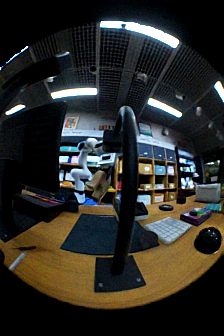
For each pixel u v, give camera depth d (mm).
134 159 88
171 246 93
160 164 2038
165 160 1795
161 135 2511
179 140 2615
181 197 403
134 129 98
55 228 161
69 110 2287
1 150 124
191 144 2722
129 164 87
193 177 2178
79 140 1948
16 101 1080
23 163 135
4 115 1251
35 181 149
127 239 68
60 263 57
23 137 125
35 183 149
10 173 110
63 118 154
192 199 417
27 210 170
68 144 2073
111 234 181
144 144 1818
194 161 2380
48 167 149
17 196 173
